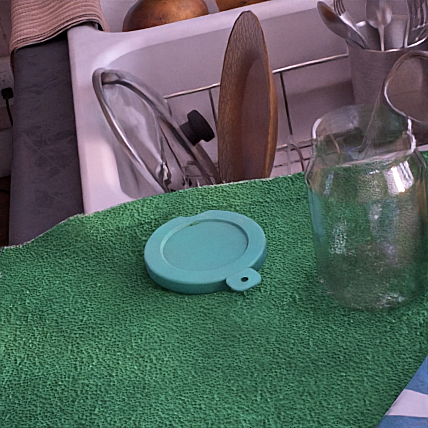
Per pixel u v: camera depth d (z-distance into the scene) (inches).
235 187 29.68
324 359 23.59
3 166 96.98
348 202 29.08
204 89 43.79
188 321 25.63
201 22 43.38
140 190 43.09
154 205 29.76
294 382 23.05
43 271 28.82
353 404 22.11
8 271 29.16
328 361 23.51
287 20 43.73
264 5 43.68
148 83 44.02
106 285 27.70
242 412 22.51
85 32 44.61
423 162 29.96
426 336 23.72
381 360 23.23
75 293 27.62
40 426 23.25
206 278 26.27
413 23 42.25
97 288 27.65
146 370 24.41
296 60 44.81
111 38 43.44
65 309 27.03
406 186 29.39
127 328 25.84
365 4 44.00
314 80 45.48
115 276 27.98
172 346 24.94
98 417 23.22
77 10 46.34
